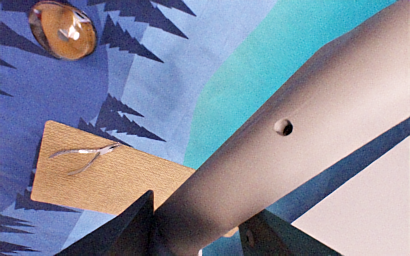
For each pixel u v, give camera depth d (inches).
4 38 8.80
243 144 2.27
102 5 8.56
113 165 13.79
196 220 2.67
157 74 10.62
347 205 18.13
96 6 8.56
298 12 9.76
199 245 2.93
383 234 15.29
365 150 16.62
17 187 13.87
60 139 12.03
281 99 2.11
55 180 13.87
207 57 10.46
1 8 8.18
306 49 10.91
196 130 13.11
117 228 2.28
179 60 10.35
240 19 9.60
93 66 9.95
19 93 10.24
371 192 16.95
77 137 12.11
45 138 11.85
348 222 17.58
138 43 9.62
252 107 12.65
